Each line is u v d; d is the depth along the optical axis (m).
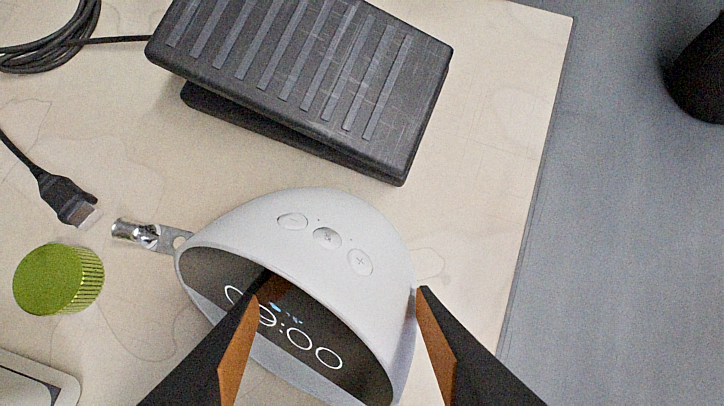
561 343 0.956
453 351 0.114
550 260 1.002
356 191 0.248
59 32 0.267
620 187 1.043
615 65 1.127
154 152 0.256
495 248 0.238
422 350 0.225
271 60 0.206
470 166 0.250
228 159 0.254
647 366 0.940
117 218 0.246
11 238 0.245
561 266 0.998
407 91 0.221
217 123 0.260
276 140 0.249
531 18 0.274
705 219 1.020
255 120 0.239
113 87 0.268
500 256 0.237
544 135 0.254
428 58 0.227
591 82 1.116
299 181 0.250
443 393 0.120
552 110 0.259
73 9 0.283
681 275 0.988
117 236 0.233
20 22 0.281
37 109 0.265
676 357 0.944
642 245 1.007
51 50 0.266
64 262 0.221
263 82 0.203
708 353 0.945
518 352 0.953
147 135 0.259
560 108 1.099
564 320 0.968
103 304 0.234
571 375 0.939
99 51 0.275
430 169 0.250
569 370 0.941
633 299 0.977
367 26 0.220
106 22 0.280
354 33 0.219
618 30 1.153
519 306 0.978
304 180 0.250
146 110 0.263
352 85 0.215
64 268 0.220
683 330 0.958
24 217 0.248
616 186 1.044
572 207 1.033
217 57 0.200
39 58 0.274
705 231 1.012
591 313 0.971
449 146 0.254
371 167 0.231
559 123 1.089
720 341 0.950
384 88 0.217
